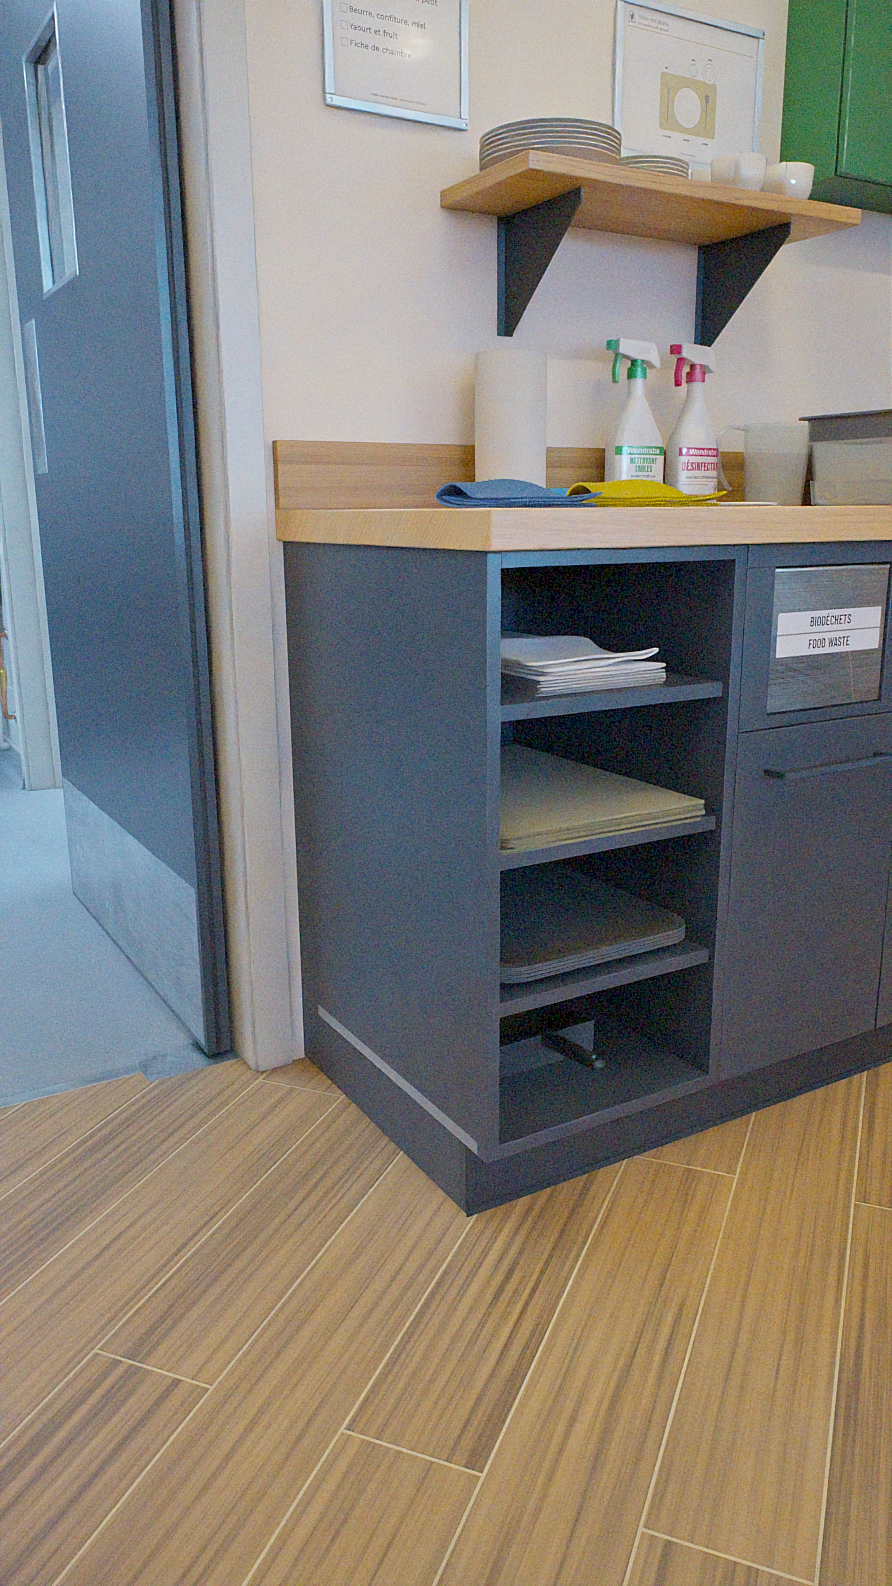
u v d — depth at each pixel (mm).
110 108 1709
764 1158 1619
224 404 1621
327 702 1656
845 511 1478
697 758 1536
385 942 1593
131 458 1851
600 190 1648
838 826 1633
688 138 1936
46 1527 1039
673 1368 1225
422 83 1680
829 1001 1705
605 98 1845
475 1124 1434
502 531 1219
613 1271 1381
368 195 1678
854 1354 1243
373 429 1758
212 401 1641
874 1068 1876
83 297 1972
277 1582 984
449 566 1311
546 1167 1546
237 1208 1512
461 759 1345
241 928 1839
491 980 1367
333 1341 1268
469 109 1731
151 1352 1254
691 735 1541
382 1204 1518
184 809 1853
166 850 1978
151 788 2009
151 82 1568
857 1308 1315
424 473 1797
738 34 1945
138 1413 1169
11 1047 1972
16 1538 1028
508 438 1725
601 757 1718
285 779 1805
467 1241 1440
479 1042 1398
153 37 1557
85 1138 1683
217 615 1742
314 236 1650
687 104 1921
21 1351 1257
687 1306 1320
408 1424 1153
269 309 1639
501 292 1818
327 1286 1358
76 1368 1232
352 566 1527
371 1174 1587
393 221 1706
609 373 1959
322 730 1684
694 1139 1669
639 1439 1132
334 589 1585
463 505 1359
